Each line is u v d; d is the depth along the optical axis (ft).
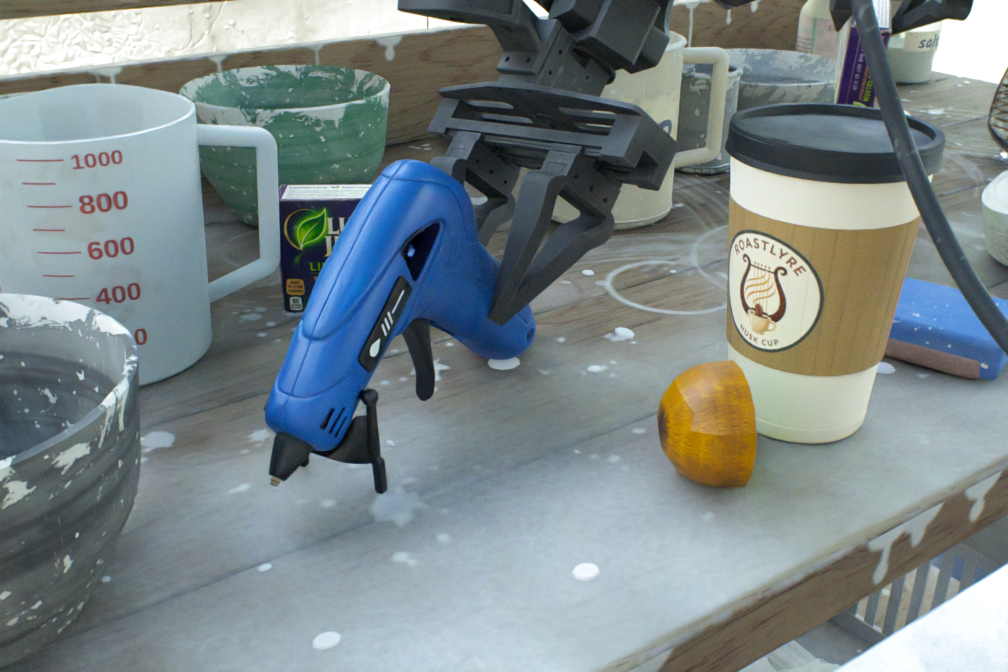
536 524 1.452
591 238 1.721
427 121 3.190
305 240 2.000
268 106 2.691
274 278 2.232
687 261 2.336
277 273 2.257
